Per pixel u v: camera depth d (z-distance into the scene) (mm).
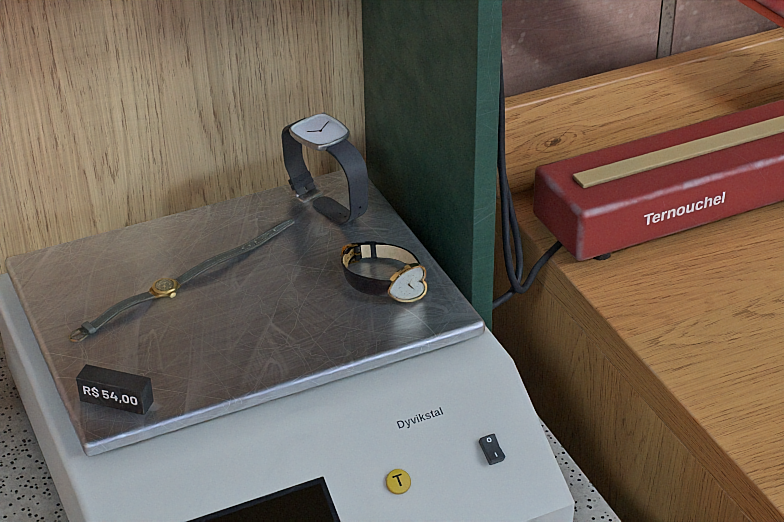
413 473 973
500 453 983
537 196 1277
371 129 1229
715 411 1112
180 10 1112
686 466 1139
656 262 1257
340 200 1133
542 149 1323
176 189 1197
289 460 960
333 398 991
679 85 1350
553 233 1268
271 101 1189
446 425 991
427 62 1084
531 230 1295
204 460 949
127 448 957
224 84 1162
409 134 1154
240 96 1174
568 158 1279
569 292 1246
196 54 1138
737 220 1302
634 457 1215
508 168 1319
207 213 1122
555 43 1321
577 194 1235
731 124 1316
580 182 1243
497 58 1012
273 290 1047
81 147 1140
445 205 1124
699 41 1388
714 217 1280
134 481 935
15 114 1102
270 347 999
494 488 980
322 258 1076
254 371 980
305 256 1078
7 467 1077
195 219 1116
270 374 978
